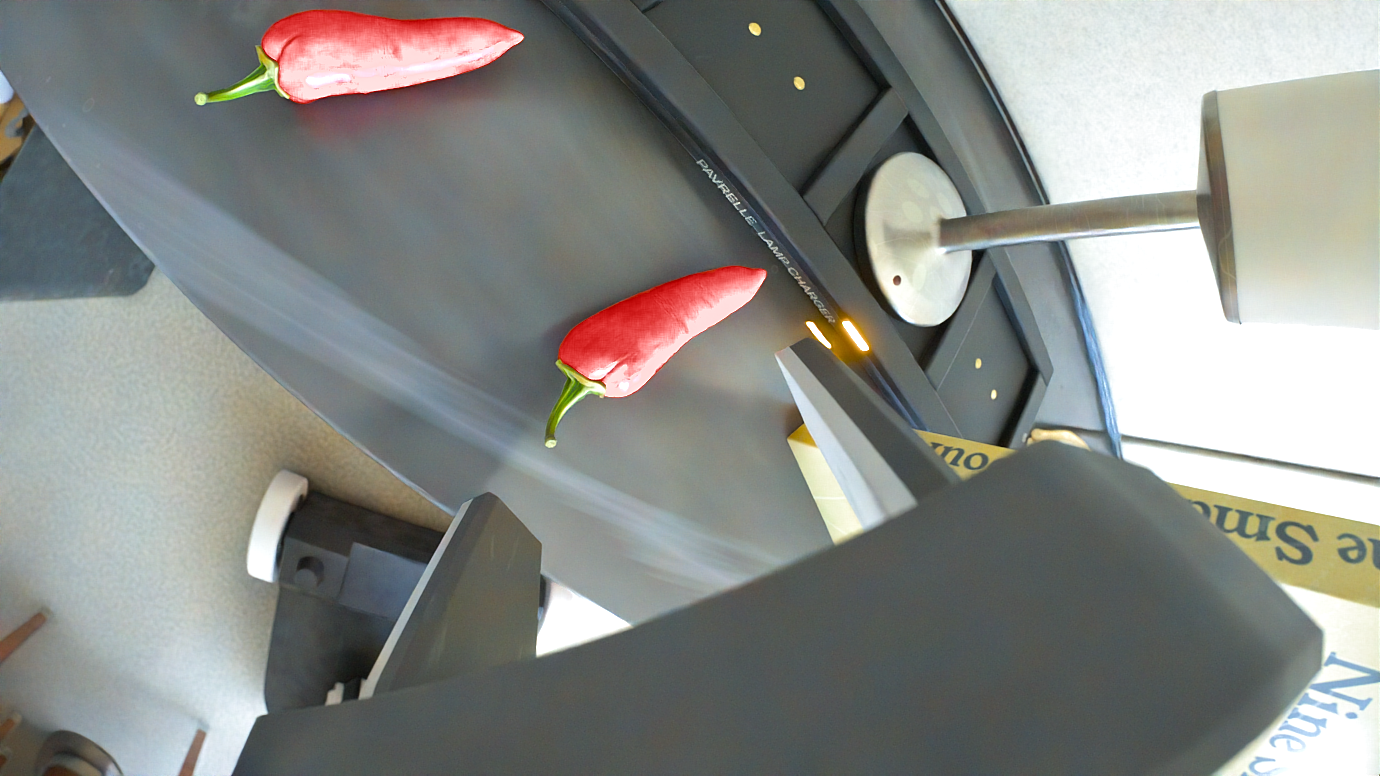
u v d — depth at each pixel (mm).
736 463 193
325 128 120
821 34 186
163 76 93
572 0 134
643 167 166
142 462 648
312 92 102
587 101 155
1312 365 181
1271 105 62
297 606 667
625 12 141
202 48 97
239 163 110
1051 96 228
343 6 116
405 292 137
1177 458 351
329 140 121
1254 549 59
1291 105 56
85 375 580
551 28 146
